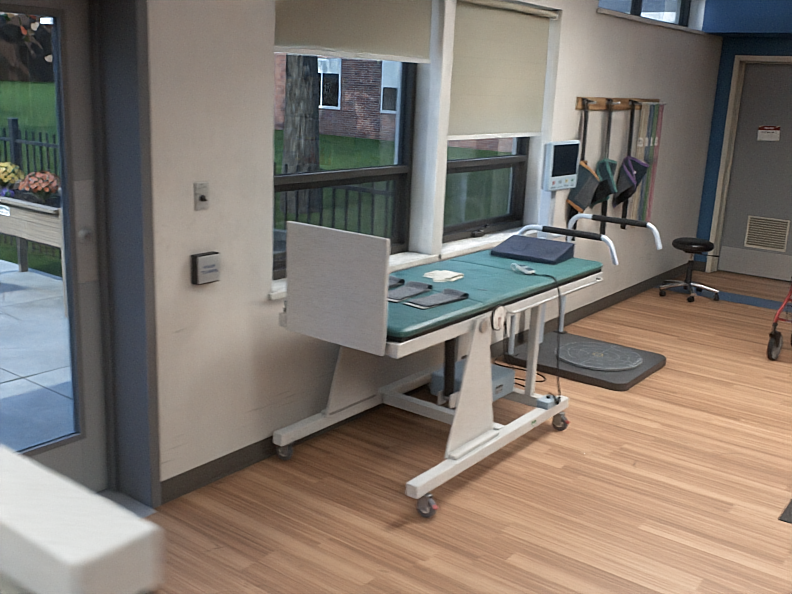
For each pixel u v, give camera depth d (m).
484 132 5.324
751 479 4.145
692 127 8.203
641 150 7.074
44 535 0.614
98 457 3.676
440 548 3.406
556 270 4.609
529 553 3.399
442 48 4.692
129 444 3.620
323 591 3.086
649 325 6.792
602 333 6.510
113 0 3.175
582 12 5.935
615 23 6.395
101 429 3.661
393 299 3.824
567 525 3.630
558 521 3.660
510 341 5.675
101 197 3.407
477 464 4.173
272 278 4.187
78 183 3.355
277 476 3.953
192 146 3.437
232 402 3.889
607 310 7.195
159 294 3.442
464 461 3.830
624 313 7.123
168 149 3.346
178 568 3.188
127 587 0.621
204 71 3.416
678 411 4.987
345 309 3.507
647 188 7.361
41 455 3.449
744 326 6.890
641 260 7.763
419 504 3.637
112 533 0.621
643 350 5.941
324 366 4.375
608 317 6.975
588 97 6.219
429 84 4.783
